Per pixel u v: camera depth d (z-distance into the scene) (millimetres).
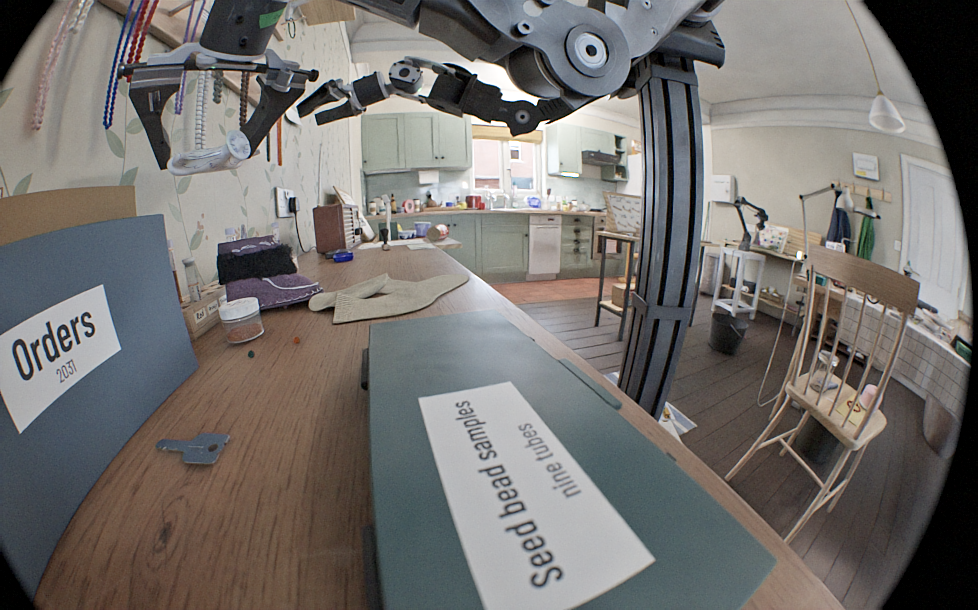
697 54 165
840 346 1296
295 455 114
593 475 75
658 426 121
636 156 3509
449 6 102
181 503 74
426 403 115
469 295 344
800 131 1353
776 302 2047
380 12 118
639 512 60
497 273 3657
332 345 225
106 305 92
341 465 111
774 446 805
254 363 195
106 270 91
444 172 3583
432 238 1366
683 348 1821
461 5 102
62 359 56
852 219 1051
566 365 139
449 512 68
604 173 3933
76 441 55
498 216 3355
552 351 204
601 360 1769
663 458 76
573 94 141
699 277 2022
